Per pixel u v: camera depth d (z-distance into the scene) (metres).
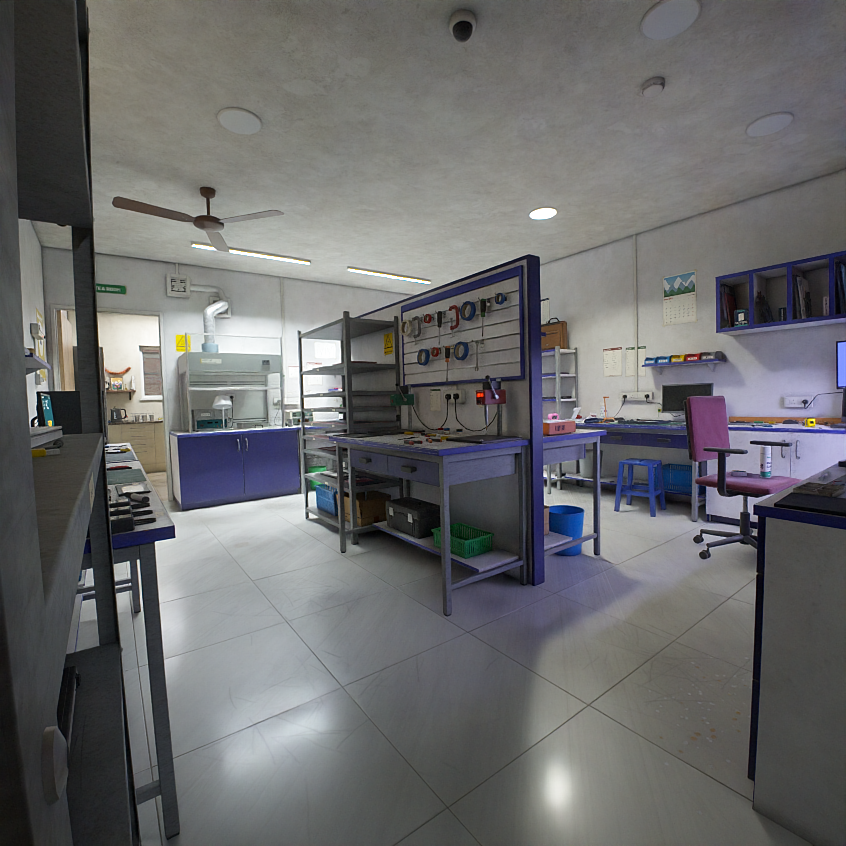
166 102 2.194
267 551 3.045
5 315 0.068
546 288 5.192
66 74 0.442
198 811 1.073
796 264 3.047
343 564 2.767
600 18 1.768
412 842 0.987
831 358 3.141
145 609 0.964
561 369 5.084
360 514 3.233
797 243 3.261
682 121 2.474
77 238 0.830
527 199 3.470
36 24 0.378
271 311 5.353
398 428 3.338
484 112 2.377
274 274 5.303
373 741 1.302
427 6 1.699
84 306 0.840
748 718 1.328
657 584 2.326
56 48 0.407
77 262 0.831
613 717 1.366
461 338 2.712
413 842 0.987
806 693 0.934
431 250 4.625
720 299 3.471
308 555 2.947
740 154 2.827
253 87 2.121
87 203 0.734
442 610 2.125
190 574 2.652
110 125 2.350
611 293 4.530
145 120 2.327
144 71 1.974
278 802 1.099
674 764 1.174
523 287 2.312
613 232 4.219
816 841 0.921
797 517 0.939
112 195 3.148
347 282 5.776
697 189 3.331
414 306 3.095
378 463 2.508
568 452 2.740
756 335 3.519
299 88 2.143
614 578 2.426
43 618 0.082
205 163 2.789
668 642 1.773
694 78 2.122
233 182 3.051
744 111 2.379
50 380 4.122
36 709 0.068
